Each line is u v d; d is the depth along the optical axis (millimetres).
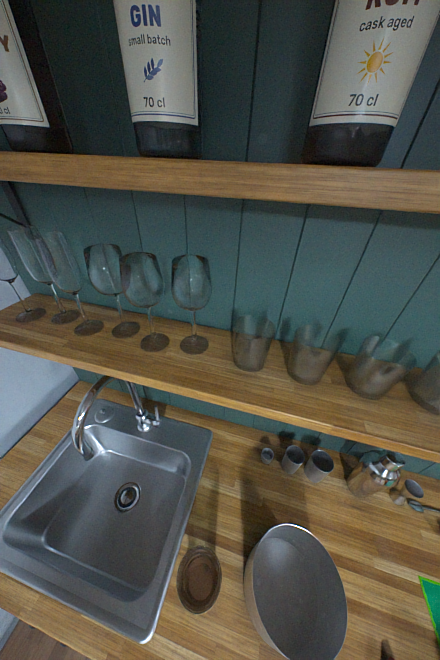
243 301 489
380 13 155
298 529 474
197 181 197
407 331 430
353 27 165
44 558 543
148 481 797
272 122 304
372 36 162
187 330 541
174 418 817
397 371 456
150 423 735
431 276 363
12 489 626
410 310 405
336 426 355
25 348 476
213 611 469
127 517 715
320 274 409
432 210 167
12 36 232
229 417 797
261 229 390
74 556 641
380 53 165
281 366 456
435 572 526
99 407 839
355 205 177
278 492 644
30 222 515
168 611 467
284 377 432
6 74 243
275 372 442
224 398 390
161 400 856
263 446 747
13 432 819
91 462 838
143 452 805
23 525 613
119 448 845
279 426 746
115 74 318
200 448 732
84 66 322
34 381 863
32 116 267
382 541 567
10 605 466
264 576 509
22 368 810
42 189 458
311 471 644
